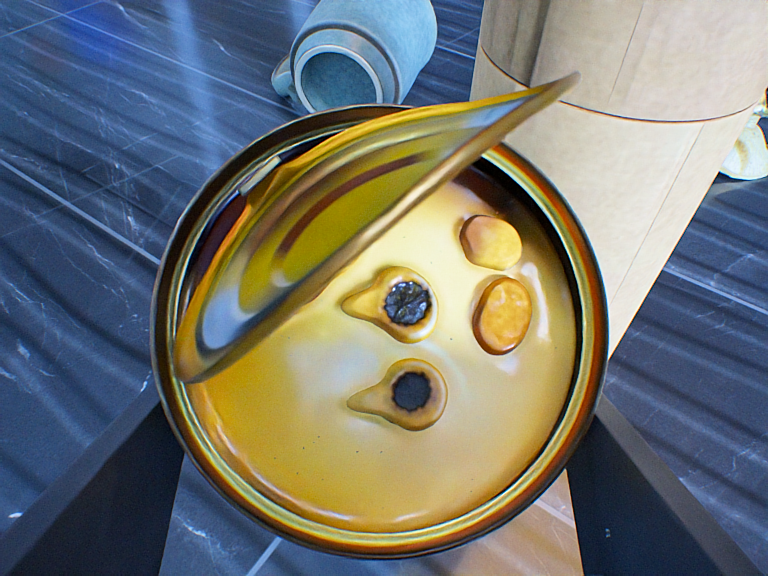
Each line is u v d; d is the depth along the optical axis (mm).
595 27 121
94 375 233
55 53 431
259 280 73
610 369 243
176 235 90
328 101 351
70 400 224
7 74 406
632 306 196
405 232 105
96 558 70
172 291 91
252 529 192
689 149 139
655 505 69
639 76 124
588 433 92
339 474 95
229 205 103
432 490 95
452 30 482
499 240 102
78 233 292
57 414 220
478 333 100
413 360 99
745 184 340
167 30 465
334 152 93
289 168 96
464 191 107
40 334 246
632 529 75
